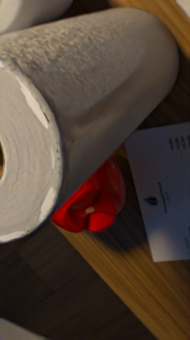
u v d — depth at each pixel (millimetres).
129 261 575
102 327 1596
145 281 577
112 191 464
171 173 517
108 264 586
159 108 500
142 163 524
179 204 526
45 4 383
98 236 577
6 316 1724
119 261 579
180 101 490
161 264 562
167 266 560
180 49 472
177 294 569
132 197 545
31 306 1666
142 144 516
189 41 467
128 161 532
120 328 1573
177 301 572
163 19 468
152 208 538
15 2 346
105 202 472
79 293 1577
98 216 485
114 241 572
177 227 536
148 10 469
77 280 1562
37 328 1694
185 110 492
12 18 352
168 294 573
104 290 1541
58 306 1626
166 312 583
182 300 570
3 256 1629
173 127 499
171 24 467
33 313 1675
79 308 1599
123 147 528
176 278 562
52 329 1672
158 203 533
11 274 1645
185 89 485
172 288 568
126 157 531
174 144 505
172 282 566
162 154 513
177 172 514
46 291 1620
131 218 554
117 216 559
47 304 1639
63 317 1636
